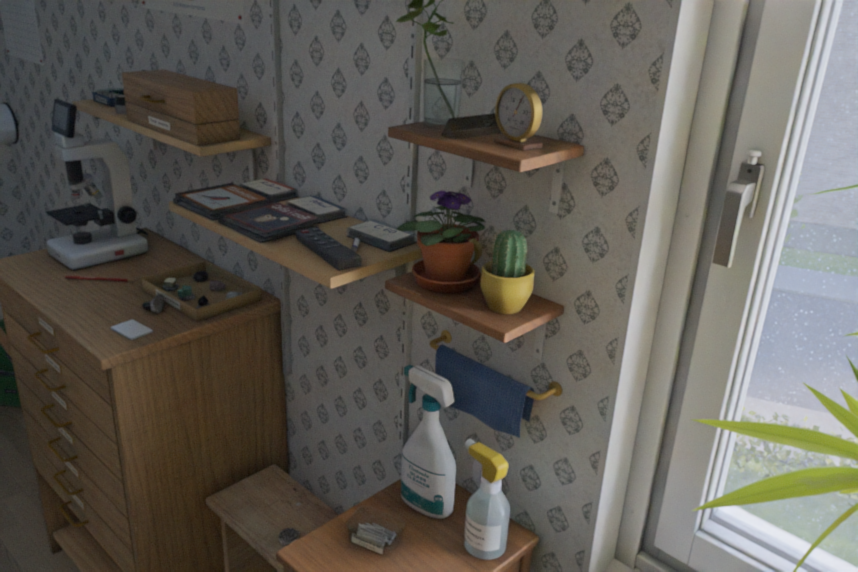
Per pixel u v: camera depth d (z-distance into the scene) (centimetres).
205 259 195.0
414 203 135.2
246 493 176.0
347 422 169.9
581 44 104.1
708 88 102.0
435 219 121.2
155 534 169.7
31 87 250.2
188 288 170.8
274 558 157.7
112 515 172.6
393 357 151.9
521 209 119.0
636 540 131.2
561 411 124.2
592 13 101.8
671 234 111.5
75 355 161.6
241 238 135.3
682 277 111.9
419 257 133.1
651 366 119.8
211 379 167.5
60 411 180.0
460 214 123.1
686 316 114.9
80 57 217.9
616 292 110.6
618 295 110.5
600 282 112.2
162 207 206.5
